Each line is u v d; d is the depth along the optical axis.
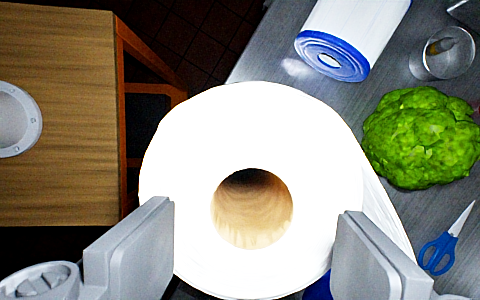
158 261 0.081
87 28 0.442
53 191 0.467
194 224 0.142
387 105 0.355
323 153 0.142
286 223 0.150
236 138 0.139
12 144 0.442
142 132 1.041
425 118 0.302
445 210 0.447
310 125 0.140
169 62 1.258
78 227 1.319
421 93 0.321
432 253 0.454
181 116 0.138
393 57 0.416
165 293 0.437
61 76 0.448
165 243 0.087
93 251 0.056
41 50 0.442
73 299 0.050
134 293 0.066
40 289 0.050
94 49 0.446
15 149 0.450
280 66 0.408
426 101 0.315
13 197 0.465
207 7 1.241
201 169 0.139
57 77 0.448
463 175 0.299
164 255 0.087
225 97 0.138
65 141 0.459
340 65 0.375
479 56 0.422
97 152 0.464
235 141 0.139
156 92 1.125
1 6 0.433
